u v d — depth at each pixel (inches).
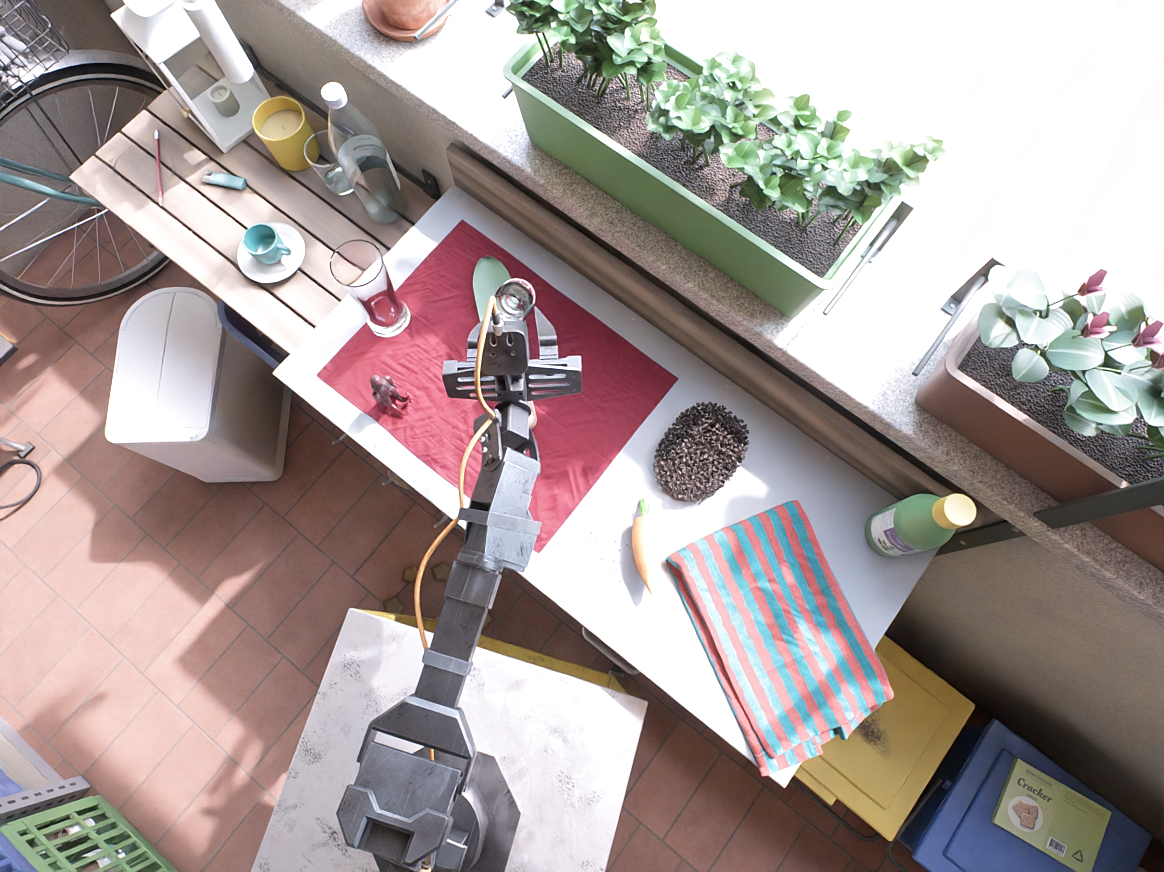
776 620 39.92
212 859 67.01
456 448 43.19
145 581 73.79
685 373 44.59
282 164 52.65
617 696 42.00
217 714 70.40
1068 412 29.87
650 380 44.42
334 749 41.16
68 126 77.53
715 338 41.42
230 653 71.93
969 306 39.44
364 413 43.79
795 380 41.85
